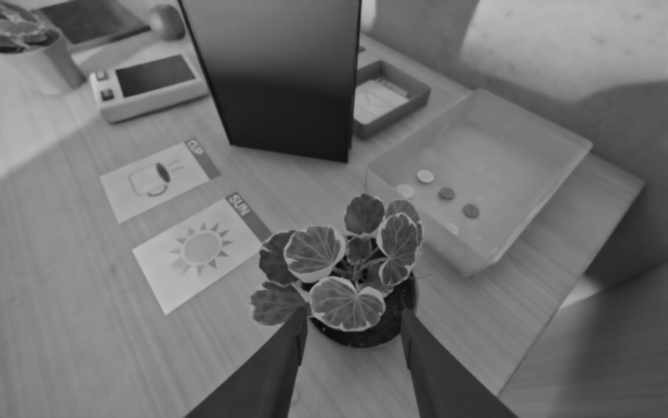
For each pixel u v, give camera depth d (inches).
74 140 15.70
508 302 10.92
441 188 13.93
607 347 14.25
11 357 9.49
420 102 17.55
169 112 17.32
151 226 12.57
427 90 17.22
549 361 17.96
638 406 10.11
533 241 12.53
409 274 8.80
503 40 16.59
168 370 9.37
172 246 11.99
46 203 13.18
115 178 14.11
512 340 10.13
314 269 7.17
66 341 9.81
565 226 13.03
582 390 13.22
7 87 18.49
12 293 10.73
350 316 6.97
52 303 10.55
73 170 14.41
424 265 11.75
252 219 12.86
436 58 20.41
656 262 16.50
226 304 10.66
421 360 4.52
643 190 15.22
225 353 9.69
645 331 12.90
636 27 12.43
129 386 9.08
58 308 10.45
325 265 7.30
